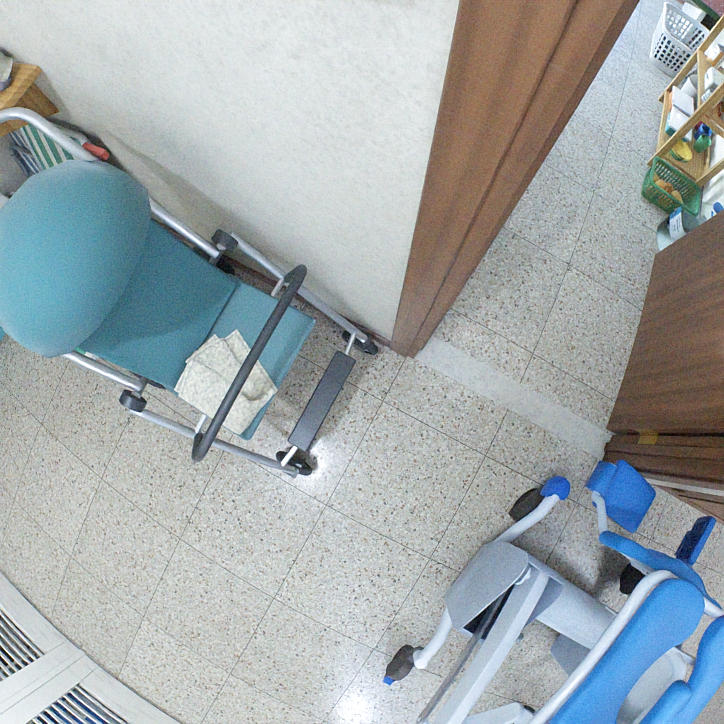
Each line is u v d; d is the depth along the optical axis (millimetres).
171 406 1312
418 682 1141
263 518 1248
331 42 270
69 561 1211
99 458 1281
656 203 1413
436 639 1009
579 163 1461
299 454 1283
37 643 997
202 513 1250
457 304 1360
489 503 1249
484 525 1237
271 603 1198
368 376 1323
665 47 1519
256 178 605
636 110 1526
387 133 358
